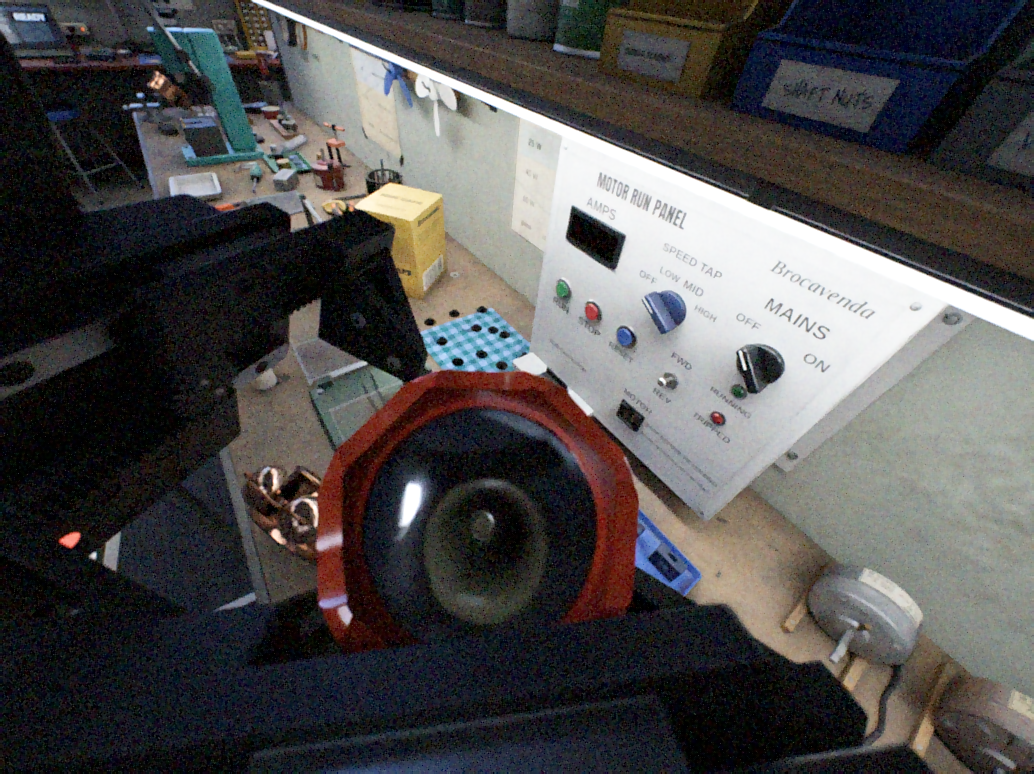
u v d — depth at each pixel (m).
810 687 0.057
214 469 1.439
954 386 0.365
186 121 1.260
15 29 2.413
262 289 0.114
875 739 0.395
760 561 0.516
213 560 1.226
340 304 0.142
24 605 0.078
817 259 0.288
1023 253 0.154
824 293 0.293
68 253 0.085
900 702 0.422
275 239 0.117
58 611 0.088
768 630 0.460
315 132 1.608
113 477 0.099
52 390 0.091
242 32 3.132
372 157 1.341
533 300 0.881
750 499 0.580
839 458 0.475
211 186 1.172
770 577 0.503
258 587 0.450
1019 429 0.342
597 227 0.442
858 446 0.452
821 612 0.451
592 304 0.500
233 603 1.038
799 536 0.545
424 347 0.149
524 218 0.789
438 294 0.881
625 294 0.453
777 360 0.334
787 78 0.220
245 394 0.642
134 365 0.104
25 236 0.088
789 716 0.054
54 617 0.066
